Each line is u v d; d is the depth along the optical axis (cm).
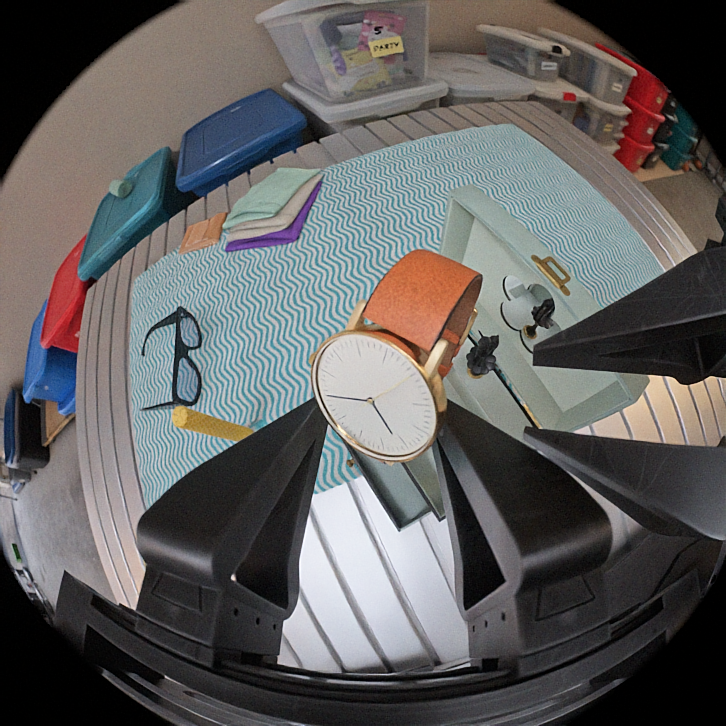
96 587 101.7
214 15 40.8
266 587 6.8
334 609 28.6
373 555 30.4
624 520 25.6
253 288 44.6
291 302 42.5
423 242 42.2
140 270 53.9
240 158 66.3
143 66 46.7
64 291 82.1
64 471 133.9
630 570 19.9
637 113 79.9
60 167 58.3
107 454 40.6
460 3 58.5
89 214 92.4
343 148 54.2
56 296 84.0
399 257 42.0
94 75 31.5
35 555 114.1
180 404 35.8
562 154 46.0
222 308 44.6
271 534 7.6
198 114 86.9
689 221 115.0
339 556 30.9
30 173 44.1
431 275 7.4
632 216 38.6
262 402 38.3
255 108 78.1
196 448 37.9
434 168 47.7
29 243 72.1
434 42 86.7
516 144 48.1
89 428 43.4
